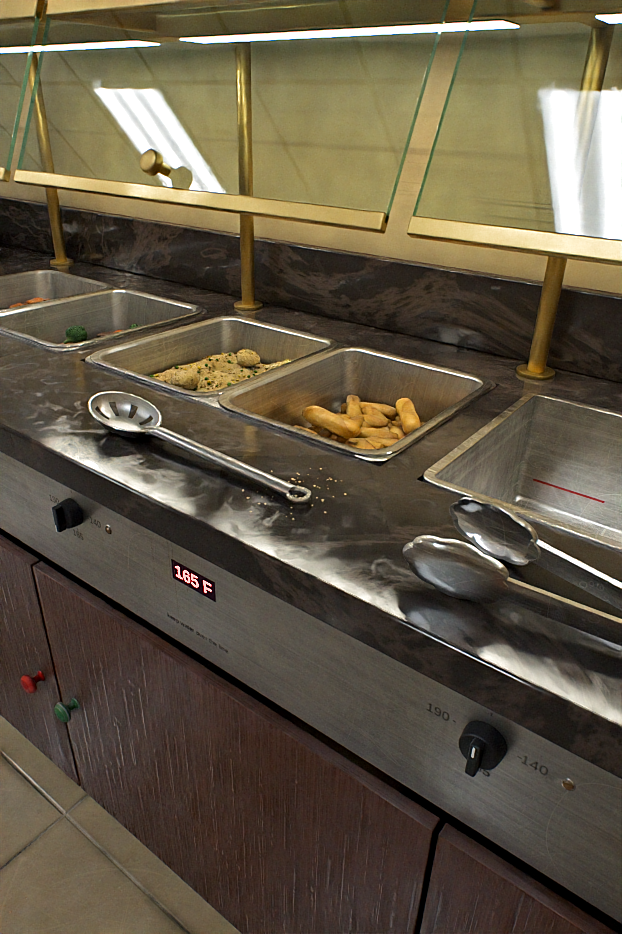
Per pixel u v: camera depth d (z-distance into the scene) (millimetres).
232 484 668
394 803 645
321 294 1218
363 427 972
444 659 480
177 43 1239
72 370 947
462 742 552
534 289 980
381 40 1007
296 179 1191
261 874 880
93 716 1037
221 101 1227
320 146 1137
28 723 1253
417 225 533
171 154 1350
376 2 739
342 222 571
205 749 844
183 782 923
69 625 962
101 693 983
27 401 844
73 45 1059
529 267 999
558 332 982
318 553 567
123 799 1093
